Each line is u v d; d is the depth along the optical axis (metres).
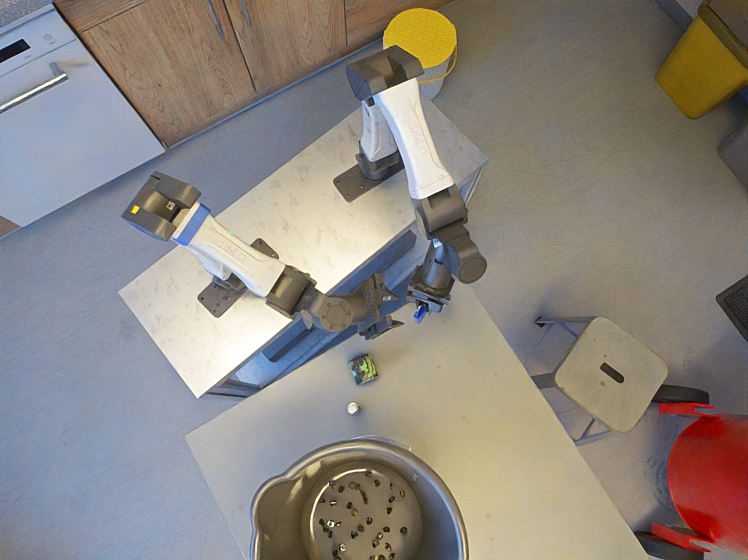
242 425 1.076
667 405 1.675
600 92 2.101
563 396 1.807
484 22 2.186
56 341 1.865
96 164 1.784
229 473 1.053
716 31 1.732
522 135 2.055
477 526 1.026
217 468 1.055
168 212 0.803
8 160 1.554
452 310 1.133
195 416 1.798
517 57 2.143
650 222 1.962
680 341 1.851
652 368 1.355
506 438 1.067
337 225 1.192
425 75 1.901
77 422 1.795
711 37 1.772
